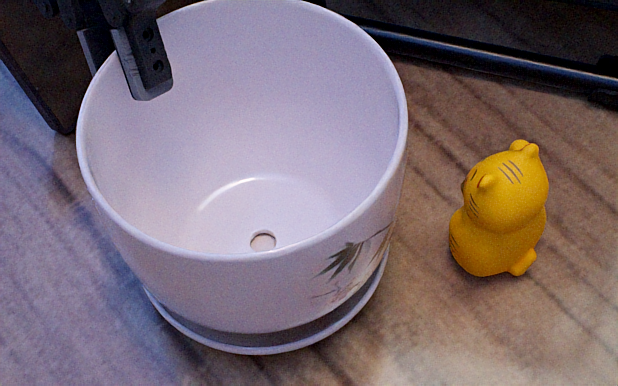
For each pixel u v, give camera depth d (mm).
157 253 410
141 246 413
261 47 507
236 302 431
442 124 585
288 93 532
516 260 511
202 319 460
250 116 546
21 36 556
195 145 545
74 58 584
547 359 500
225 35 499
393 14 636
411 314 519
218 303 434
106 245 554
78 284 542
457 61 594
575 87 579
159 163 532
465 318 516
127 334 523
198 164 548
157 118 517
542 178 477
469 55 589
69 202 572
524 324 512
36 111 611
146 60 457
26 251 556
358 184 530
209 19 487
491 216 475
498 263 506
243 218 544
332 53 491
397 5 640
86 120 447
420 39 596
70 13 471
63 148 594
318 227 537
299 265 411
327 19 472
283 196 550
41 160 590
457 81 602
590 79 573
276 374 505
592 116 581
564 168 563
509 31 622
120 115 488
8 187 581
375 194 411
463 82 602
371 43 457
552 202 551
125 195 506
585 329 508
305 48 500
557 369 497
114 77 469
